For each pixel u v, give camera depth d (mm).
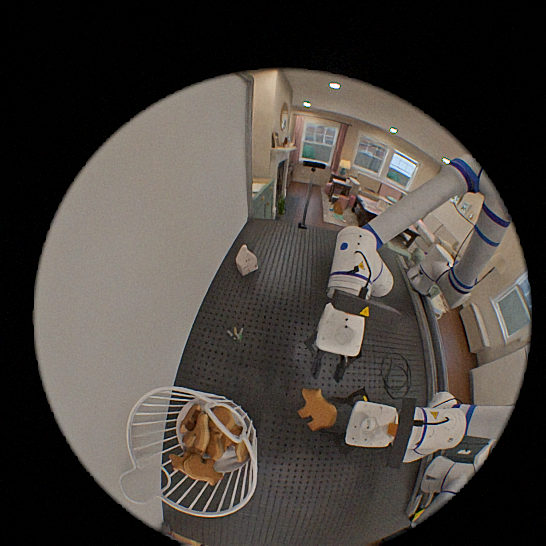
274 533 191
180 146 193
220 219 591
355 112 1177
